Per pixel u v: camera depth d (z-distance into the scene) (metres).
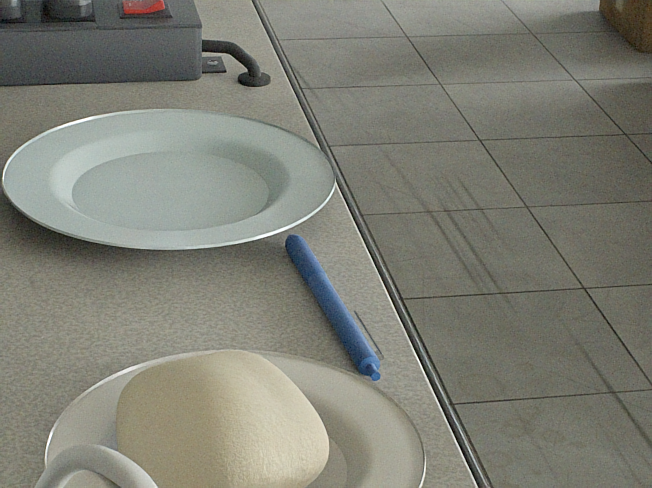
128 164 0.857
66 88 0.970
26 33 0.953
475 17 3.962
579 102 3.451
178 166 0.858
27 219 0.801
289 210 0.790
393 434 0.613
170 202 0.815
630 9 3.807
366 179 3.026
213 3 1.135
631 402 2.333
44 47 0.960
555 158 3.160
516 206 2.944
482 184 3.028
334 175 0.827
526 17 3.980
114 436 0.608
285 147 0.863
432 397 0.663
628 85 3.562
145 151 0.872
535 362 2.426
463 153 3.163
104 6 0.996
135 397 0.580
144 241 0.751
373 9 3.986
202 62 1.017
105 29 0.962
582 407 2.314
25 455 0.612
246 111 0.948
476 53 3.715
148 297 0.732
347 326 0.696
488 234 2.830
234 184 0.839
